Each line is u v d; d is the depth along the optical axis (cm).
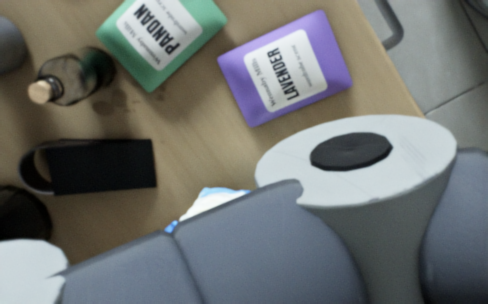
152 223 53.4
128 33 45.0
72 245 55.8
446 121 131.6
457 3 121.5
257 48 44.3
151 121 49.3
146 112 49.1
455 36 124.1
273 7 44.1
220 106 47.9
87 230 54.8
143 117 49.3
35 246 5.1
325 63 43.9
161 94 48.2
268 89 45.0
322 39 43.6
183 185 51.3
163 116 49.0
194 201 51.8
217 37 45.6
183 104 48.3
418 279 5.0
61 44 47.8
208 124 48.7
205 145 49.5
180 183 51.3
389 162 5.2
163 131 49.5
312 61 43.7
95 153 49.3
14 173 53.5
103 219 54.1
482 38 123.5
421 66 127.6
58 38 47.7
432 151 5.2
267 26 44.7
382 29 125.7
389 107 45.8
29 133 51.6
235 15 44.7
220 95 47.5
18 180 53.7
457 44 124.7
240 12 44.6
